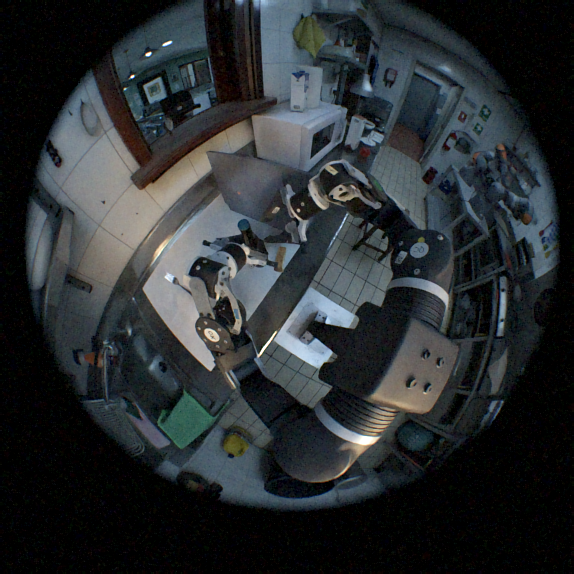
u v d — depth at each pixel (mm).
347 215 632
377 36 627
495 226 769
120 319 376
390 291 184
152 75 1444
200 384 331
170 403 354
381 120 1929
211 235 575
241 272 516
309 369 1019
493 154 543
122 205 306
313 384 955
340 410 99
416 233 206
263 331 435
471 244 977
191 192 555
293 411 133
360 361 128
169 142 360
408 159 2422
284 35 296
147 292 454
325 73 734
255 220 608
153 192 405
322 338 424
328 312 806
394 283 182
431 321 118
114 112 117
